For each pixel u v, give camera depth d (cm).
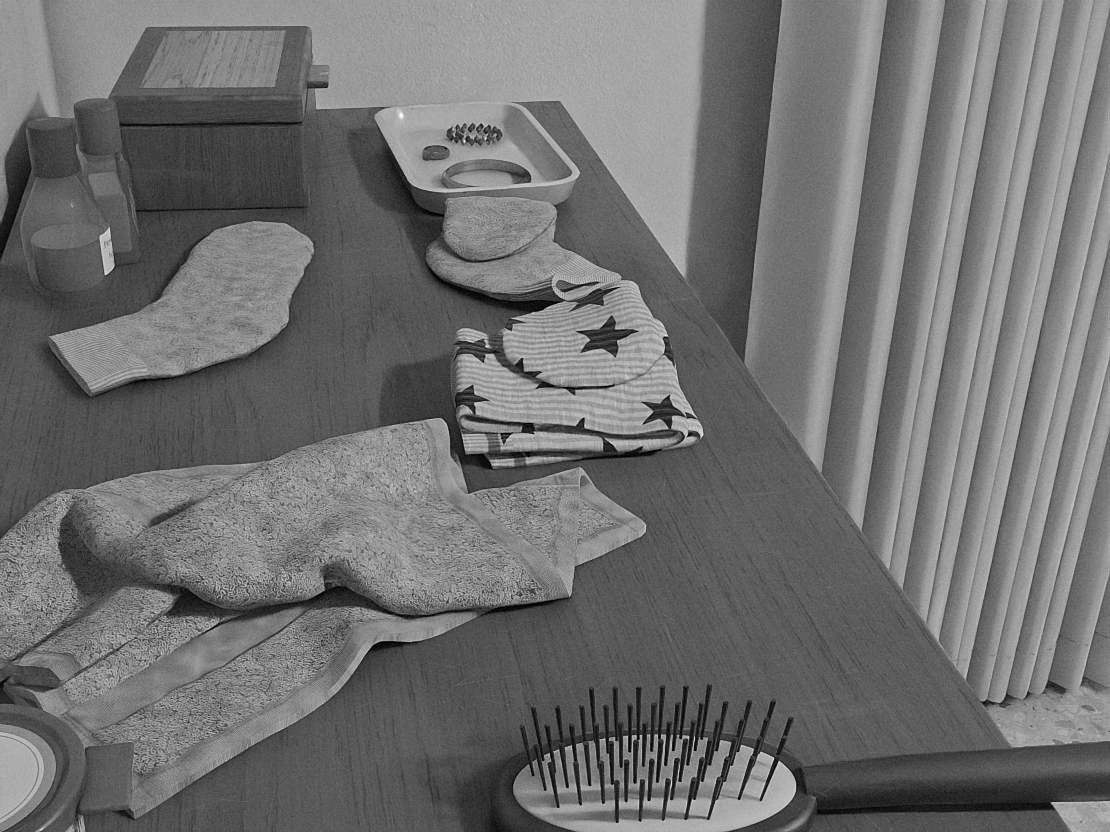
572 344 75.6
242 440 73.6
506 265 91.0
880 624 61.3
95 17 133.5
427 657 58.5
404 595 59.0
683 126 151.3
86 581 60.2
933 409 160.8
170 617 58.3
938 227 147.6
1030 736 181.1
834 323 151.2
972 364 156.8
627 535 66.0
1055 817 51.5
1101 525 174.5
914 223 148.9
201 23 135.8
